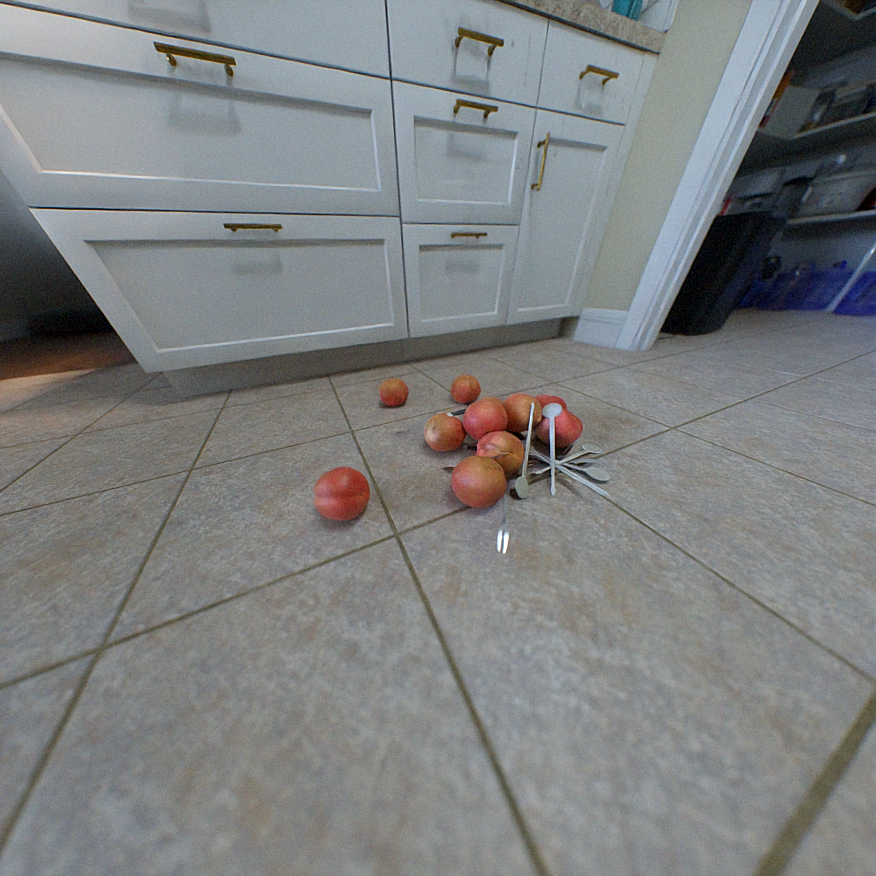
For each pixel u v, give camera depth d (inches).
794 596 10.93
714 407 25.10
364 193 27.28
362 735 8.15
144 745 8.17
